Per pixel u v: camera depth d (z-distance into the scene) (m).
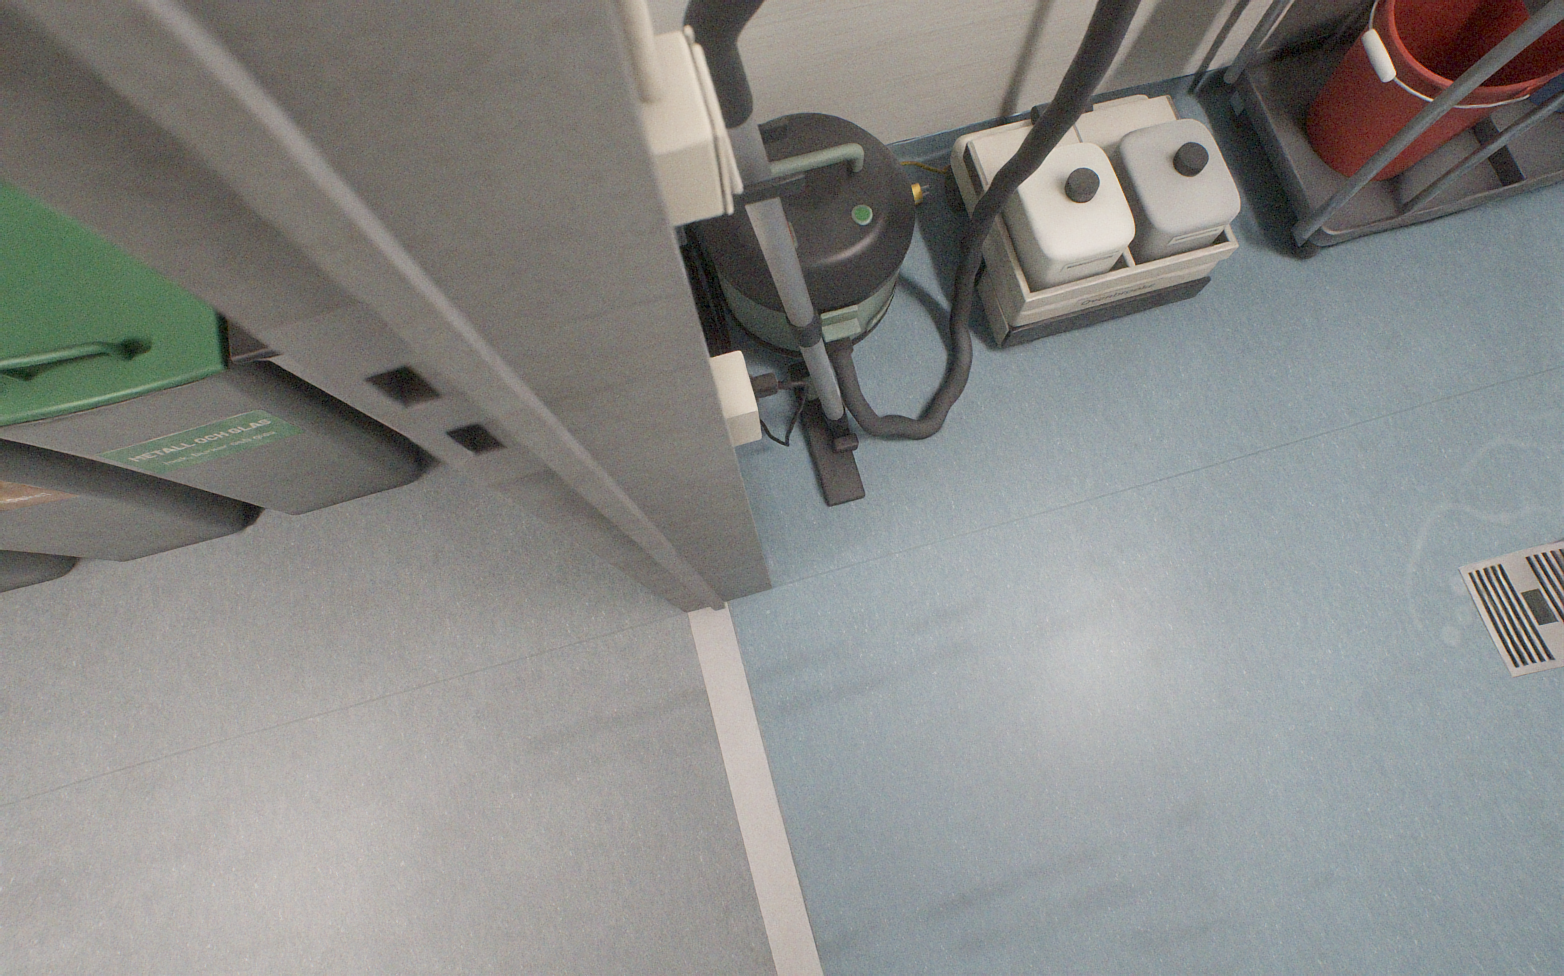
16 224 0.942
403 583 1.450
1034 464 1.499
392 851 1.351
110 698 1.405
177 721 1.396
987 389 1.531
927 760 1.384
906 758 1.385
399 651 1.424
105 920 1.330
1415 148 1.392
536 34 0.206
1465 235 1.604
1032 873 1.345
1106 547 1.465
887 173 1.242
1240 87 1.544
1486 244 1.599
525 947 1.319
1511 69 1.384
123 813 1.364
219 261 0.251
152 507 1.246
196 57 0.174
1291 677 1.414
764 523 1.474
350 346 0.320
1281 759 1.384
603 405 0.448
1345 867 1.344
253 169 0.206
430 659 1.421
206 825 1.358
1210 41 1.526
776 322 1.338
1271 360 1.544
